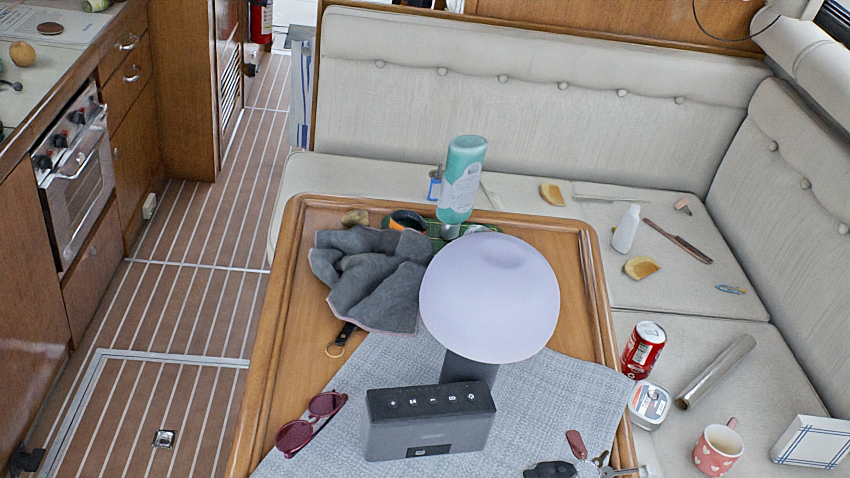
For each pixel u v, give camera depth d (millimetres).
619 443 981
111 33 2102
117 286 2382
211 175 2911
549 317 856
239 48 3200
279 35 4238
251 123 3366
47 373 1915
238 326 2313
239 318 2342
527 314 832
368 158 2009
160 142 2809
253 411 936
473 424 898
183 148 2828
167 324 2277
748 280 1795
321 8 1848
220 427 1997
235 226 2726
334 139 1993
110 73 2168
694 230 1930
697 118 1978
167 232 2642
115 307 2305
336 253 1194
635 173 2082
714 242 1896
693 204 2039
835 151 1563
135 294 2364
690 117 1977
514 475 928
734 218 1921
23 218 1680
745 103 1943
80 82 1903
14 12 2135
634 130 1989
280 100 3589
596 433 991
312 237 1270
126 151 2394
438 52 1830
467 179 1218
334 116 1946
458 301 836
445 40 1815
